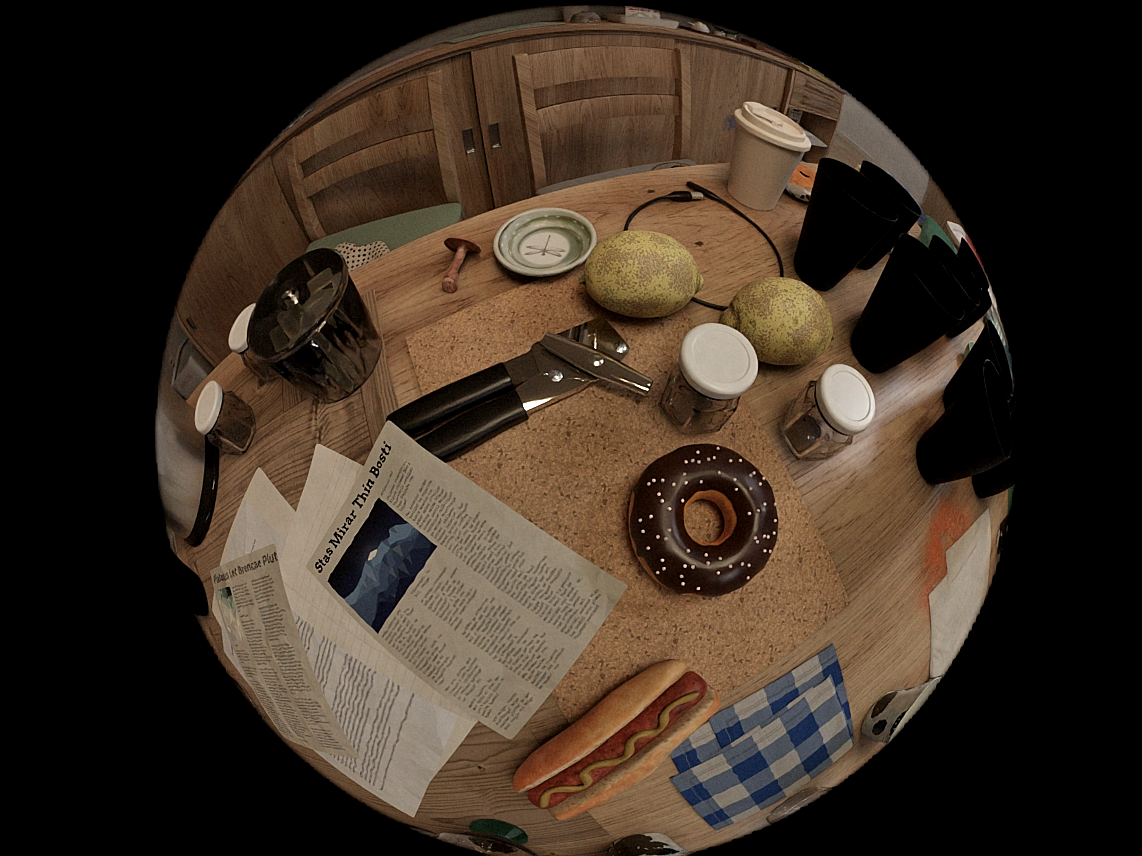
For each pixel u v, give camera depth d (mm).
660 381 326
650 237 290
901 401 330
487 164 988
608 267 291
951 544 275
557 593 270
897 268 233
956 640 223
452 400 301
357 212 923
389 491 286
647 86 876
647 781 219
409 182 932
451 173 725
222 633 228
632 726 203
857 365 342
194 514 243
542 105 855
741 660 252
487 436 298
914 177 1442
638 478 299
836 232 284
